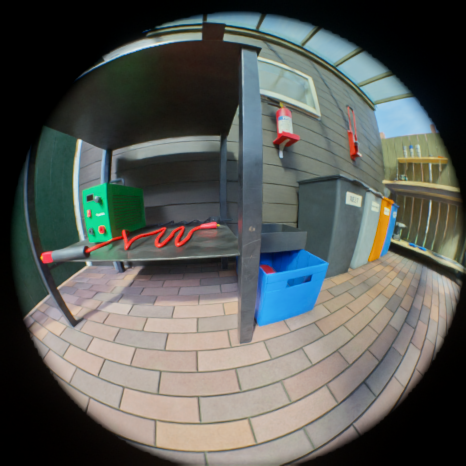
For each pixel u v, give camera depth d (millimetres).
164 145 585
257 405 143
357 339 247
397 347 133
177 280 646
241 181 201
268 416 113
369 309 347
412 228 765
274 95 562
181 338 323
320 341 291
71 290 340
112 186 285
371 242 682
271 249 466
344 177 441
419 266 497
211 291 579
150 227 553
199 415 113
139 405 90
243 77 125
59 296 158
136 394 113
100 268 645
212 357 273
